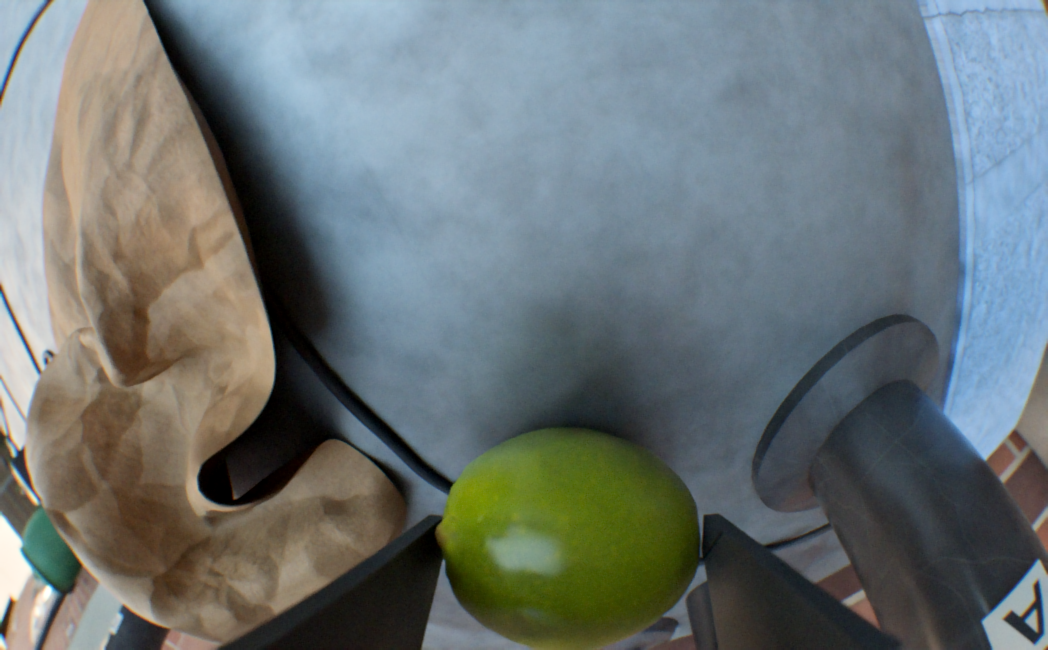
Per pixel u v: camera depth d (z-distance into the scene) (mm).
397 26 68
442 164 82
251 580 83
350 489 118
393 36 69
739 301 96
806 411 104
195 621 65
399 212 87
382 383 109
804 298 95
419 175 83
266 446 126
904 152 73
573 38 70
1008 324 92
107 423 85
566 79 74
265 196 85
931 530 52
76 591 709
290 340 98
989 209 71
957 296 92
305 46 68
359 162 82
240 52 67
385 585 59
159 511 90
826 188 80
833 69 66
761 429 117
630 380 107
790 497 123
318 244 91
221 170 64
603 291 95
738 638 52
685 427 115
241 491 144
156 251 65
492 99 76
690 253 90
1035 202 63
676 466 124
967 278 84
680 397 110
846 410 100
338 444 118
